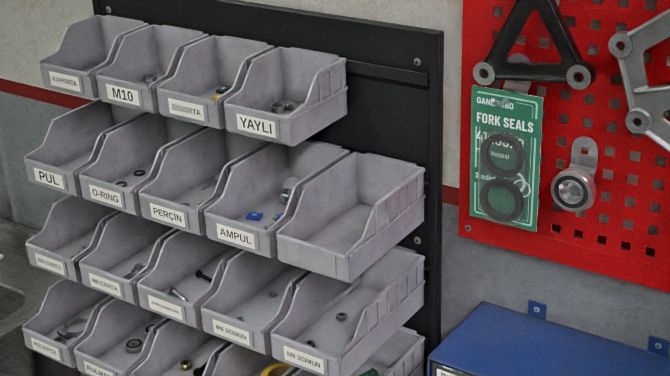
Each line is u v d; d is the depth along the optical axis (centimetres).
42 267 142.0
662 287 109.1
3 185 180.1
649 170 104.6
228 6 130.6
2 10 160.4
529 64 104.1
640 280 110.3
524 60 107.9
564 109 107.6
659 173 104.1
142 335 148.0
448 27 114.2
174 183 132.2
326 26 122.7
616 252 110.7
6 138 173.8
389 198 115.1
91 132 148.1
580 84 101.1
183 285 136.5
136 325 149.2
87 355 138.2
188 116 124.0
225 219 119.4
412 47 116.6
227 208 124.6
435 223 124.3
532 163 109.1
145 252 145.3
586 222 111.4
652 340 114.5
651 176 104.8
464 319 123.0
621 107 103.7
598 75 103.8
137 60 137.1
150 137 142.7
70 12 151.0
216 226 120.7
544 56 106.5
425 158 121.8
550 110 108.6
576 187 110.2
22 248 181.1
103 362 136.5
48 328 149.5
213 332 125.1
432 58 115.2
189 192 134.3
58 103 161.4
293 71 127.0
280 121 115.7
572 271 117.4
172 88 127.8
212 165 138.1
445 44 115.3
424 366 135.6
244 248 119.9
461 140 116.8
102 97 132.5
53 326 150.3
